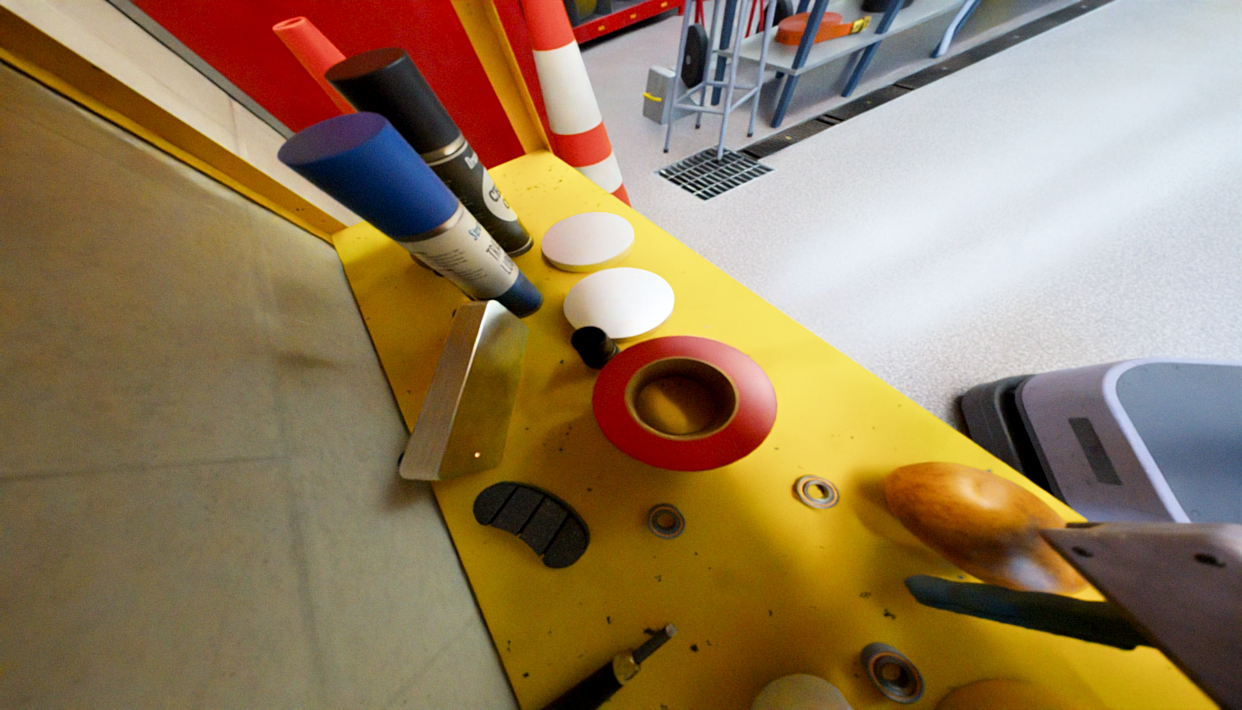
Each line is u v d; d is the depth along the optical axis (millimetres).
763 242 967
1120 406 418
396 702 143
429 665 165
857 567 188
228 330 210
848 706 147
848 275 865
